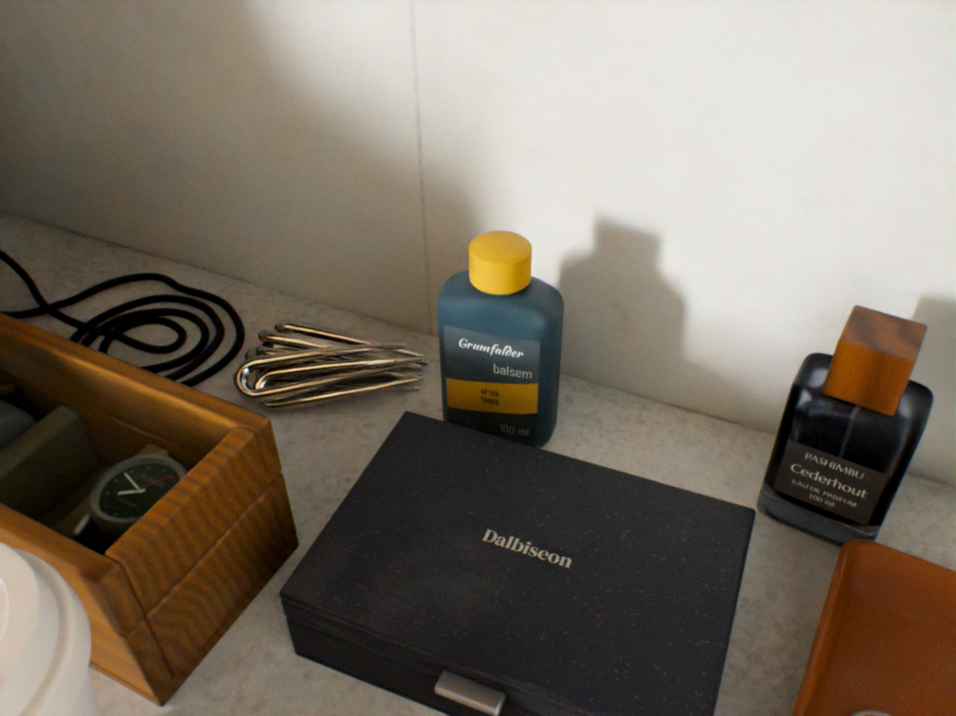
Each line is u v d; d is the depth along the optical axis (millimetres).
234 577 367
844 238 386
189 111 519
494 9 395
